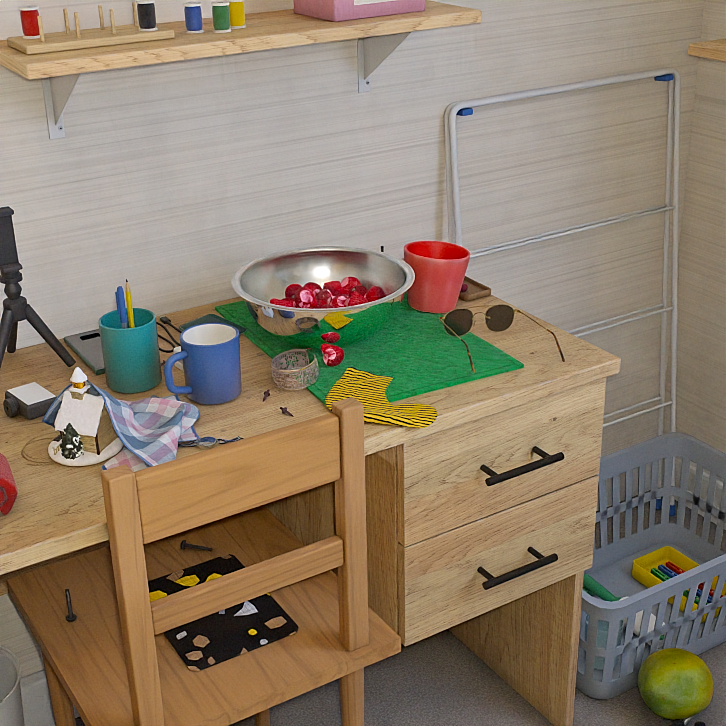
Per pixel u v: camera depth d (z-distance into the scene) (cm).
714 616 231.6
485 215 221.9
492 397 160.5
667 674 200.6
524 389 162.8
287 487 141.3
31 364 173.6
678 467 269.8
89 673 154.0
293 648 157.8
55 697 178.5
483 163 217.2
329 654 156.5
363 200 205.7
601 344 252.4
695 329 256.5
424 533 164.4
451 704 211.7
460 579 171.9
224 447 135.3
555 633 198.7
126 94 175.7
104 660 156.3
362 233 208.1
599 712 209.0
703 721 206.3
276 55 186.7
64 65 148.3
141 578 133.9
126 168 179.9
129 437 145.8
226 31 165.0
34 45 151.4
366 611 155.5
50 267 179.0
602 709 209.6
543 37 214.2
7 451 149.4
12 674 188.1
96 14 169.1
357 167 202.6
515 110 216.8
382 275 184.9
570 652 196.3
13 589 171.4
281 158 193.9
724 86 233.4
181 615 139.6
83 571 175.2
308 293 176.2
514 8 208.4
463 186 216.6
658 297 256.9
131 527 130.6
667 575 244.5
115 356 161.3
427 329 181.4
